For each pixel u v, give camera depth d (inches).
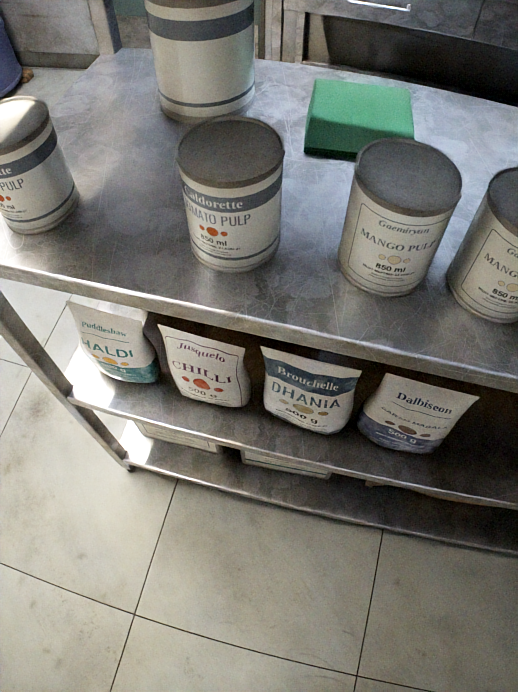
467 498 30.90
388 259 16.88
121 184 22.12
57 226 20.71
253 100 25.50
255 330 18.74
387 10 56.21
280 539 49.51
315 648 43.72
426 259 17.20
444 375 18.04
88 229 20.59
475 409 33.89
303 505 46.18
